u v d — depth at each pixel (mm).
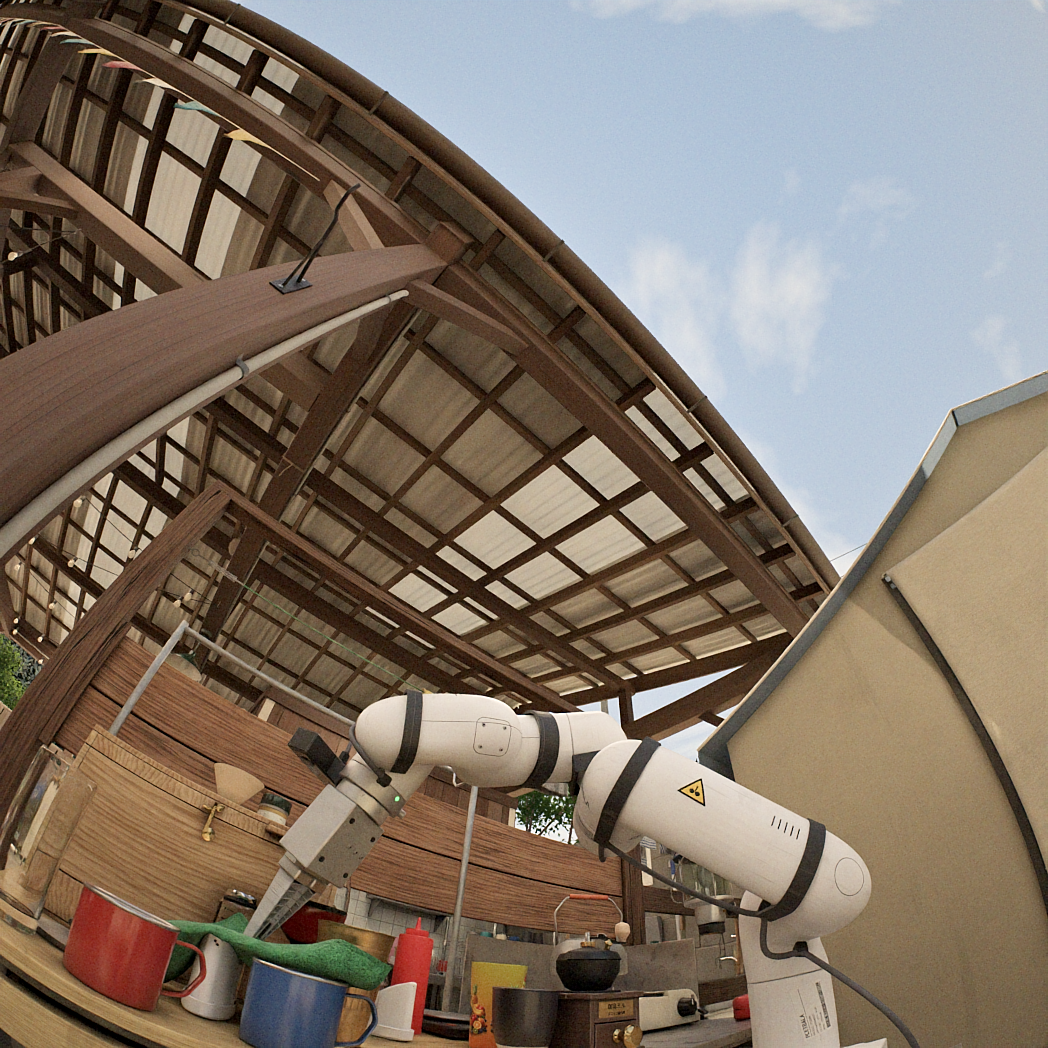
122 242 1325
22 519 240
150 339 376
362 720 418
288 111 1352
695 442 2220
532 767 447
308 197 1651
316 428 1882
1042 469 846
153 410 397
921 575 1050
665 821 309
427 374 2264
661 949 824
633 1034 357
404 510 3035
